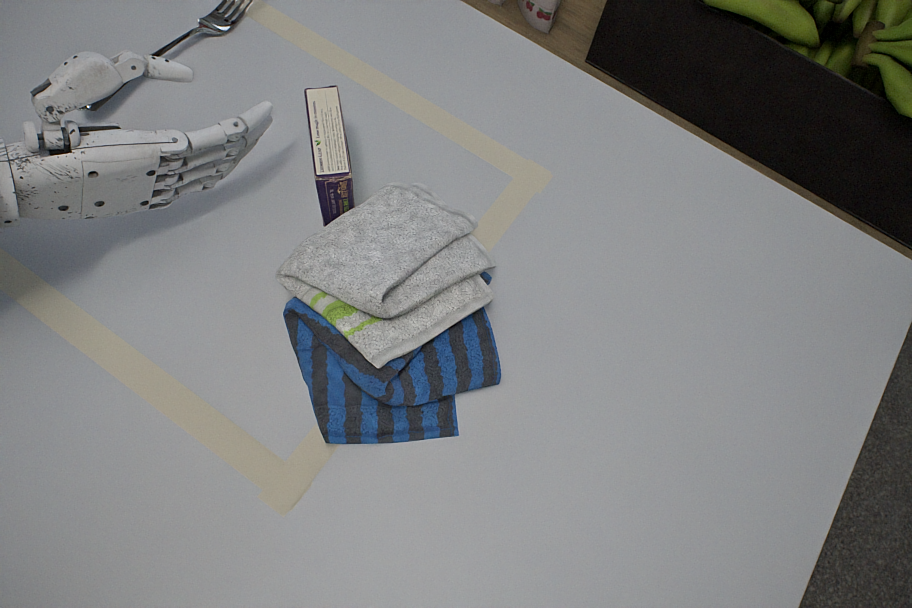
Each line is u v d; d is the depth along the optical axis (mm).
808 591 1247
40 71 587
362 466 473
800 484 498
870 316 565
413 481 472
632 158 610
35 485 447
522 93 629
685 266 567
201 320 506
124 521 443
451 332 496
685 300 554
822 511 492
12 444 457
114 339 494
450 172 584
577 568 459
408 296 466
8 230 521
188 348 496
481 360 498
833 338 552
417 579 446
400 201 520
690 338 540
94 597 424
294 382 493
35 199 409
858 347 551
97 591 425
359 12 652
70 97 383
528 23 920
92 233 527
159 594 428
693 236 581
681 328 543
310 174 569
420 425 485
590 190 591
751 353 540
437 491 471
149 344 495
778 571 471
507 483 478
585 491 481
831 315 561
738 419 515
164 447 465
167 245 529
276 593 435
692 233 582
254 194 556
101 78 386
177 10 630
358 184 570
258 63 614
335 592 438
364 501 463
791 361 540
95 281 511
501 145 601
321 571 442
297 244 541
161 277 518
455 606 442
